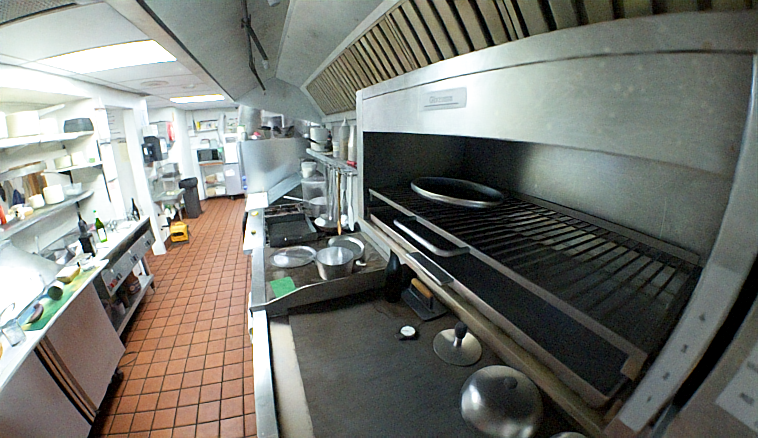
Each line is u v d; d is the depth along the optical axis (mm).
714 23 85
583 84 189
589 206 500
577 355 286
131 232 1921
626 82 155
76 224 2019
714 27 86
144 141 2993
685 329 131
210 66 1208
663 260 363
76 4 649
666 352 144
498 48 265
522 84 249
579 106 198
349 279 1095
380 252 1505
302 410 644
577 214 512
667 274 342
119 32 1022
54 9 609
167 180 4352
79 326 1103
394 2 776
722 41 84
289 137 3022
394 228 718
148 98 3196
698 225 301
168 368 1634
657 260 362
